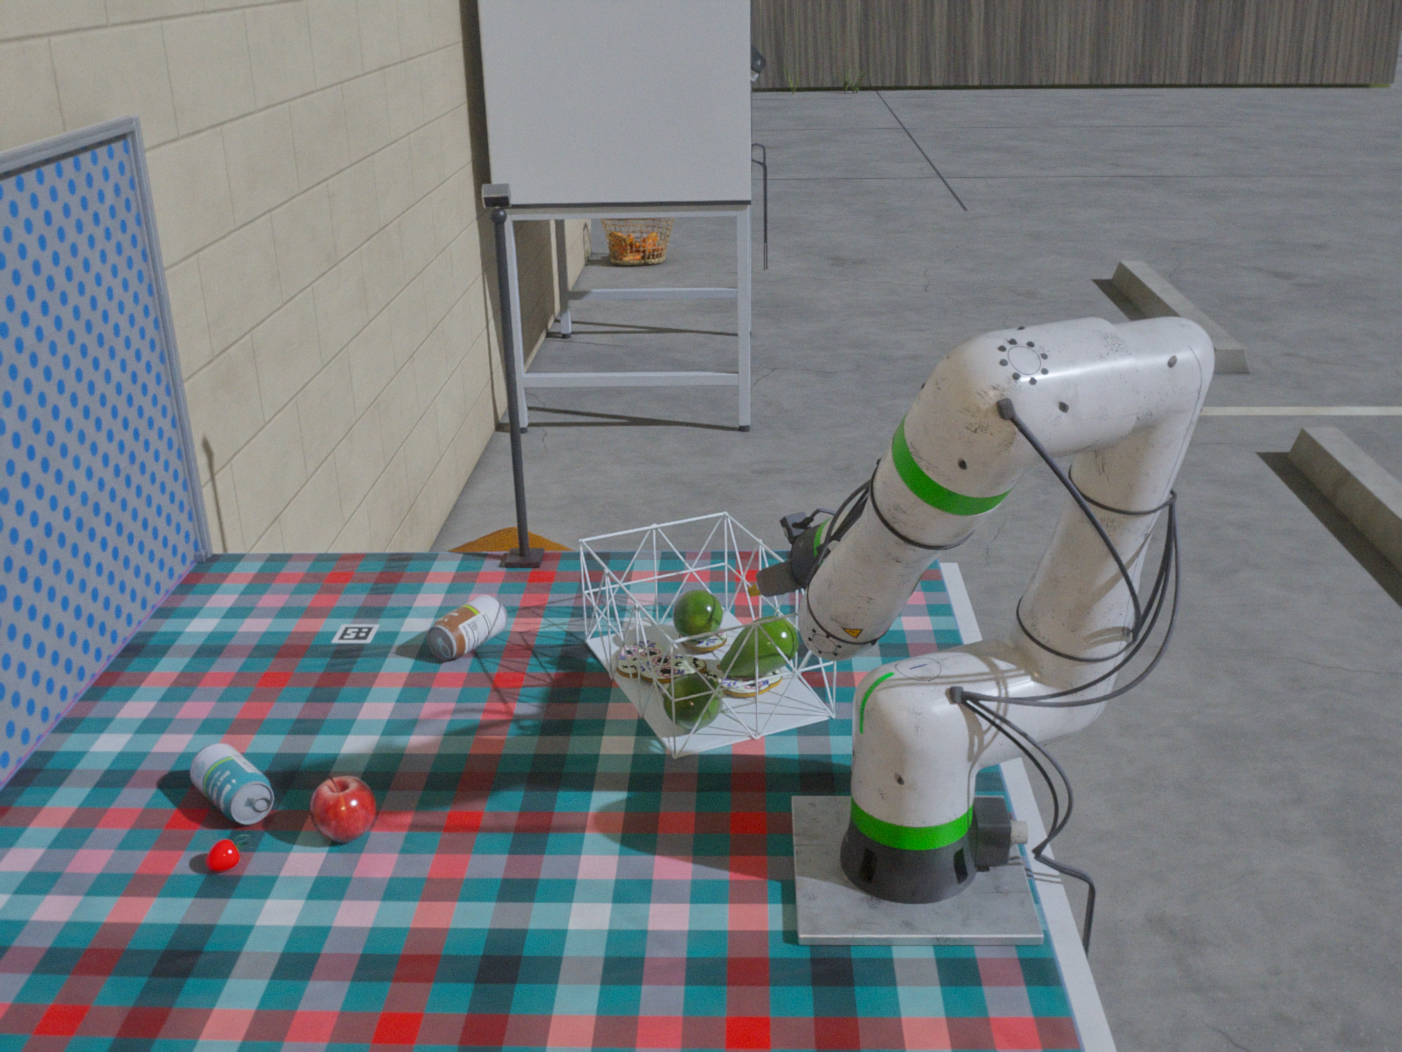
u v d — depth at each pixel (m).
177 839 1.640
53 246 1.895
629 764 1.774
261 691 1.967
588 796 1.709
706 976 1.406
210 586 2.296
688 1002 1.372
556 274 6.807
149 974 1.421
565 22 4.597
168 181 2.350
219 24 2.566
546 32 4.613
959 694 1.421
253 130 2.746
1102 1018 1.339
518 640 2.096
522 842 1.624
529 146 4.767
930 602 2.184
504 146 4.770
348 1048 1.321
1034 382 1.175
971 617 2.139
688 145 4.745
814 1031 1.331
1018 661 1.471
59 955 1.449
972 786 1.477
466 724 1.873
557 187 4.820
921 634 2.085
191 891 1.548
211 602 2.240
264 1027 1.348
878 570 1.428
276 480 2.886
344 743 1.834
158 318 2.233
